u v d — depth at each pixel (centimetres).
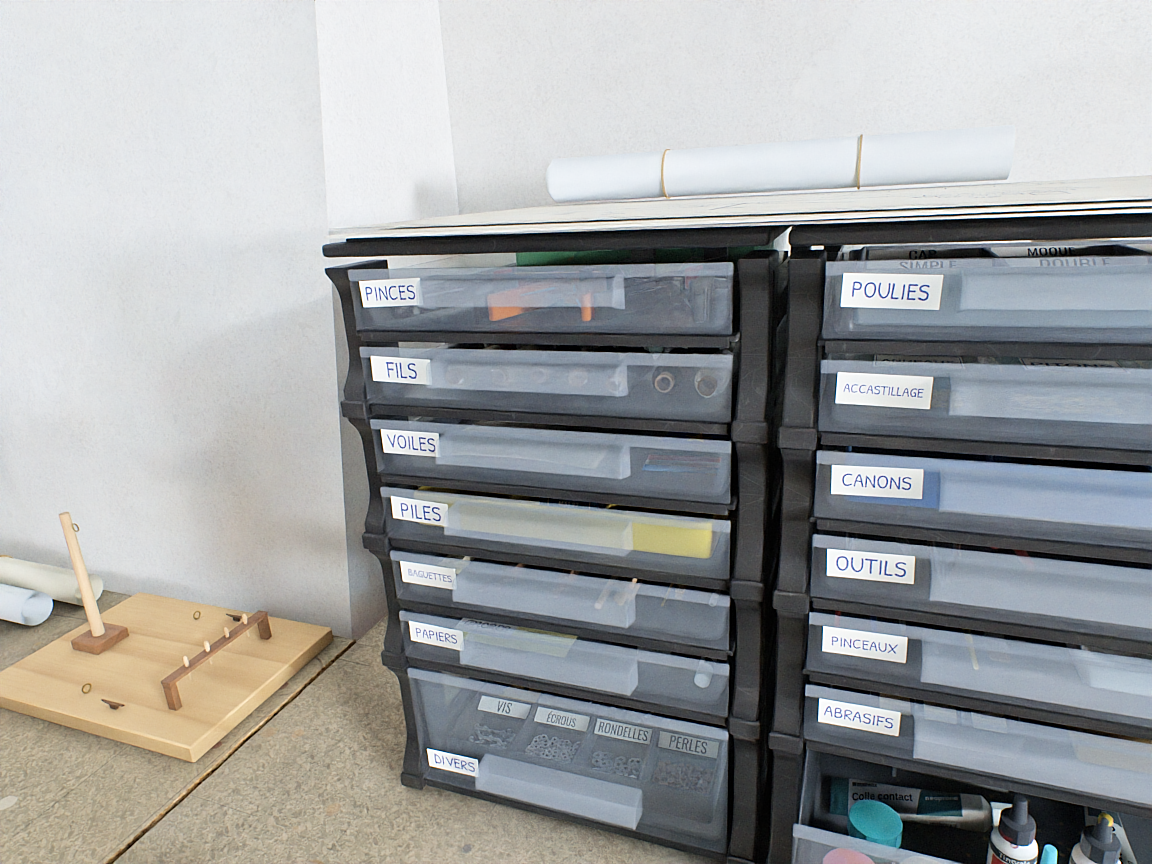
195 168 85.7
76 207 93.5
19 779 66.8
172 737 68.4
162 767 67.3
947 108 81.0
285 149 80.8
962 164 62.1
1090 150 77.7
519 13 94.1
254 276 85.2
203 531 94.9
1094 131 77.1
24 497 106.8
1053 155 78.9
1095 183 50.9
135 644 83.4
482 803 61.3
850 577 42.8
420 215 96.7
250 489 90.8
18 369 102.6
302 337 84.1
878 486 40.6
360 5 83.1
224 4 80.5
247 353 87.4
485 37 96.6
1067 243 46.6
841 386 39.7
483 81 98.5
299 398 85.7
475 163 102.4
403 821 60.0
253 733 71.3
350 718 72.3
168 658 80.4
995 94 79.1
